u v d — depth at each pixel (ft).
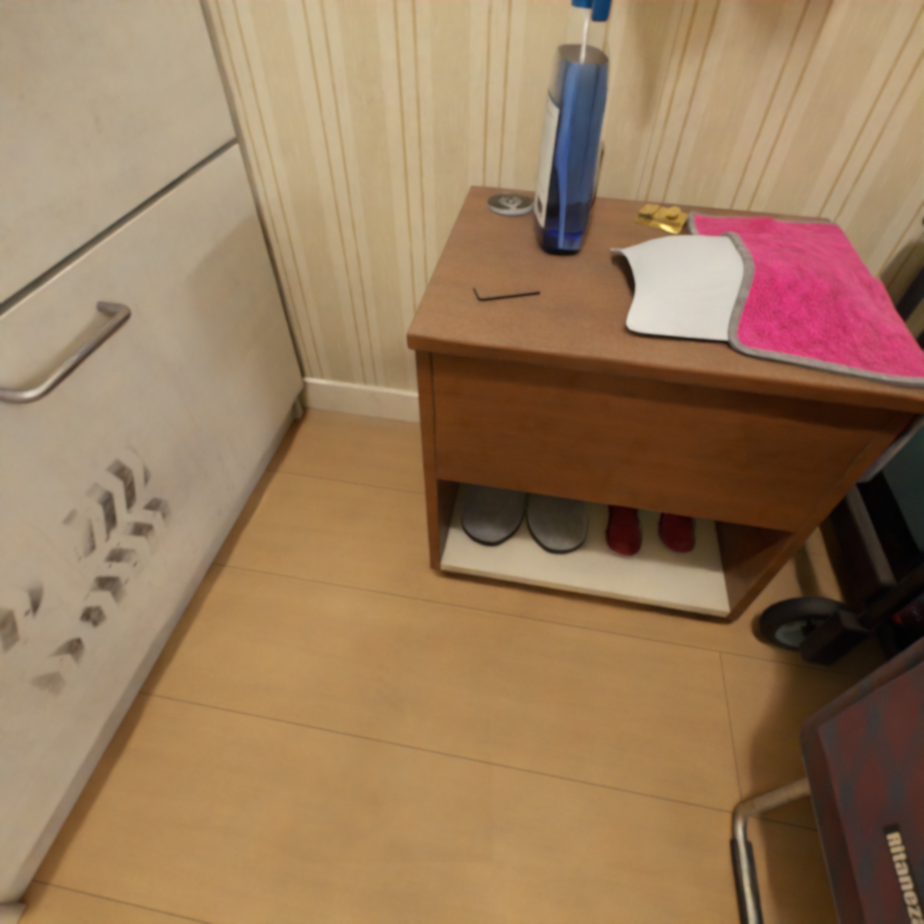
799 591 2.668
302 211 2.546
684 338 1.522
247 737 2.171
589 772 2.114
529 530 2.587
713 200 2.202
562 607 2.582
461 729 2.208
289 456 3.196
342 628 2.487
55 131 1.452
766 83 1.896
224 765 2.102
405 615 2.536
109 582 1.886
